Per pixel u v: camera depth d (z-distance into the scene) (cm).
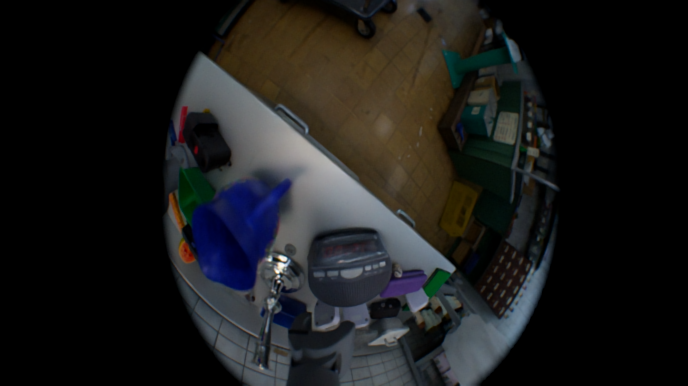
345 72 82.1
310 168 18.1
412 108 102.8
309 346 9.0
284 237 20.2
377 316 31.2
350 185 20.4
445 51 86.7
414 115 105.3
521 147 44.1
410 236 27.2
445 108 109.9
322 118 89.7
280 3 38.6
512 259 80.7
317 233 21.5
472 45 86.2
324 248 19.7
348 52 76.6
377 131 102.6
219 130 11.5
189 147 5.9
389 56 83.6
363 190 21.1
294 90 77.1
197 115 6.0
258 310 23.4
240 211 8.3
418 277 29.4
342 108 90.9
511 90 50.6
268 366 6.0
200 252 5.4
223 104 10.5
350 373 24.5
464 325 27.9
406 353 41.0
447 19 70.0
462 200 125.4
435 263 34.9
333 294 19.5
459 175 140.0
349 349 12.5
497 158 65.3
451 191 144.4
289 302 23.7
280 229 19.6
